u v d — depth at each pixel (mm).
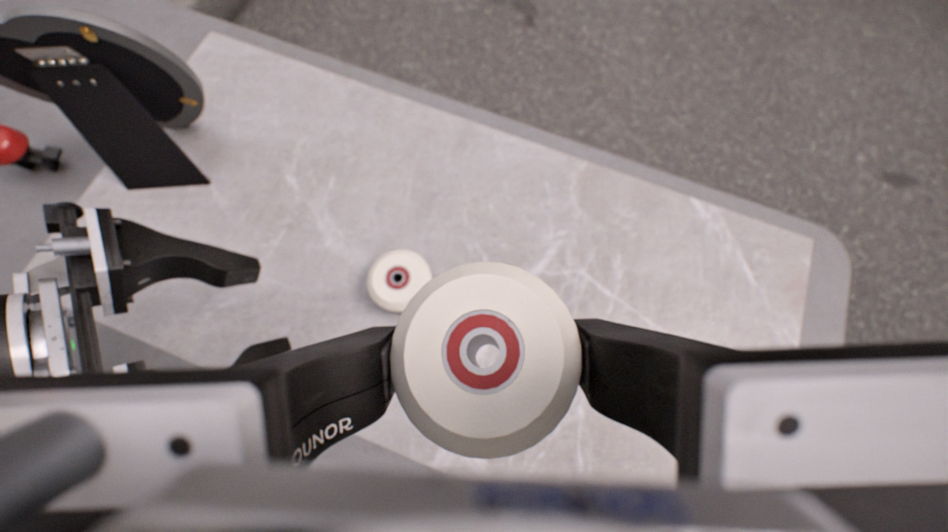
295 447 76
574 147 367
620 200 351
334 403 87
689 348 79
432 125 371
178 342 307
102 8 407
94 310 313
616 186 355
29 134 361
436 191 350
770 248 340
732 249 339
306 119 370
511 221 343
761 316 322
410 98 380
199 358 304
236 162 355
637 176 359
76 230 191
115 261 181
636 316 320
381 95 380
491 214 345
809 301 327
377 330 110
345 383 88
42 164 335
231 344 307
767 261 336
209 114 370
